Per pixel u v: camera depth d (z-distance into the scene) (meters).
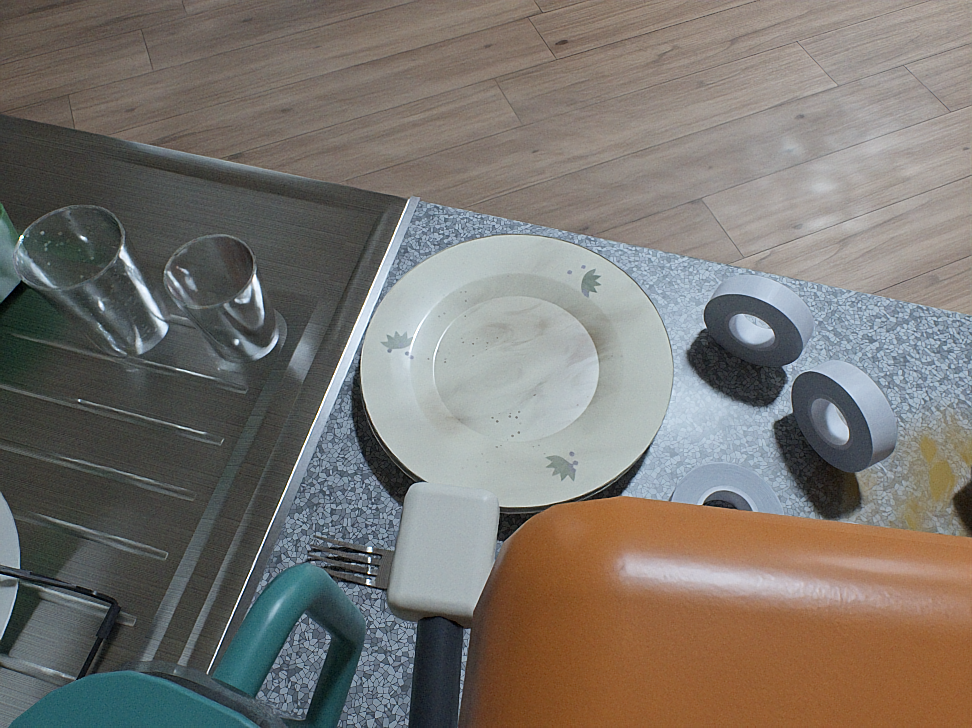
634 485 0.510
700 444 0.524
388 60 2.028
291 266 0.608
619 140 1.875
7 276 0.590
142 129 1.910
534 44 2.055
